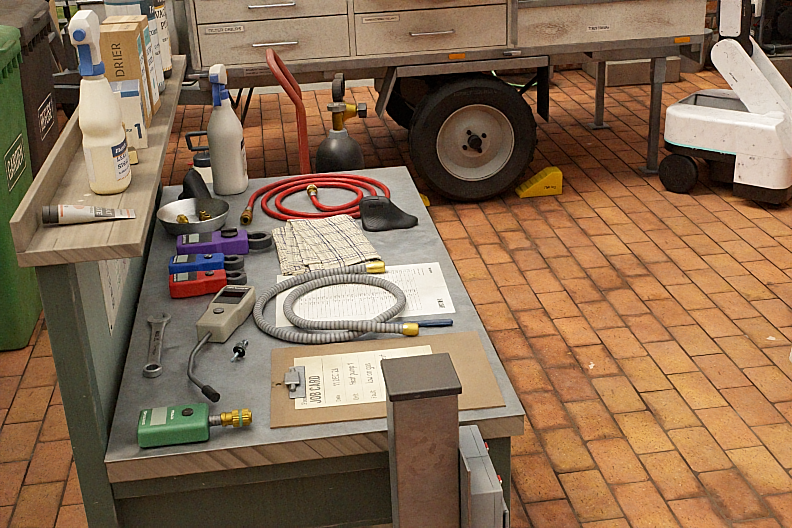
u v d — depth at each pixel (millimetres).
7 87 3347
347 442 1356
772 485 2602
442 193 4550
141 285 1932
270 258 1909
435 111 4373
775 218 4273
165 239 2020
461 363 1506
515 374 3171
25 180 3549
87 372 1277
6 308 3375
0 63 3214
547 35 4298
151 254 1952
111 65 1619
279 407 1413
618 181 4780
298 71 4208
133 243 1207
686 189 4557
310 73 4444
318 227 1993
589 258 3971
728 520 2484
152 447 1340
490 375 1470
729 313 3491
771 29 6261
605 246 4074
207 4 4048
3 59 3256
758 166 4294
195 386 1482
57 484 2735
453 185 4521
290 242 1946
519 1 4213
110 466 1319
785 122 4284
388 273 1823
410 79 5475
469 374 1475
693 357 3224
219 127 2188
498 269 3911
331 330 1628
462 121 4466
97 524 1369
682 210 4402
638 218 4338
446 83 4391
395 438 1217
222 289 1709
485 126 4477
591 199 4574
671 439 2813
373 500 1467
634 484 2629
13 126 3407
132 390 1479
